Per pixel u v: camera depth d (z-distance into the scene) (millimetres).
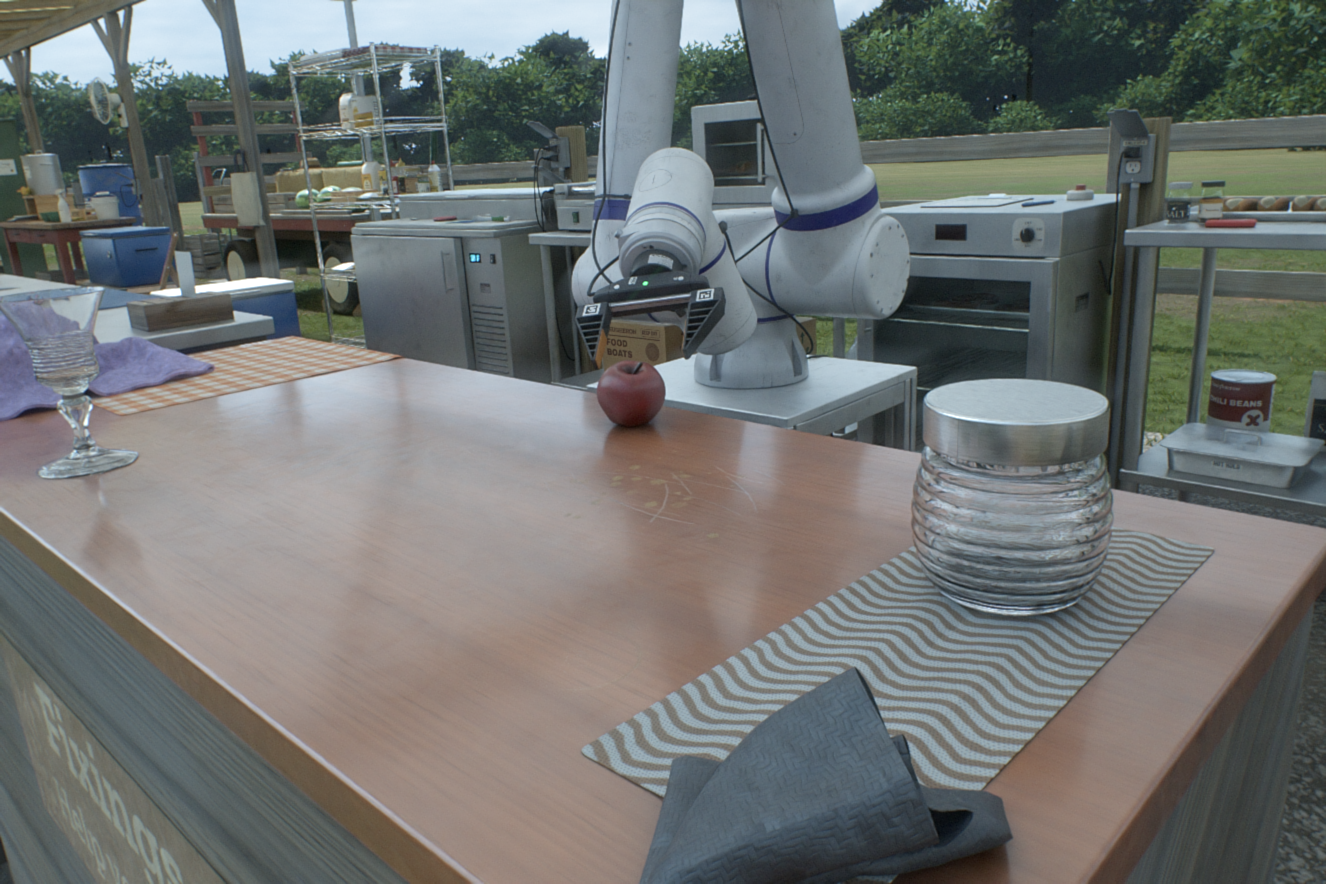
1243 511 2963
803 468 825
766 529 698
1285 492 2341
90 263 7481
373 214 5877
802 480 796
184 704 594
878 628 544
